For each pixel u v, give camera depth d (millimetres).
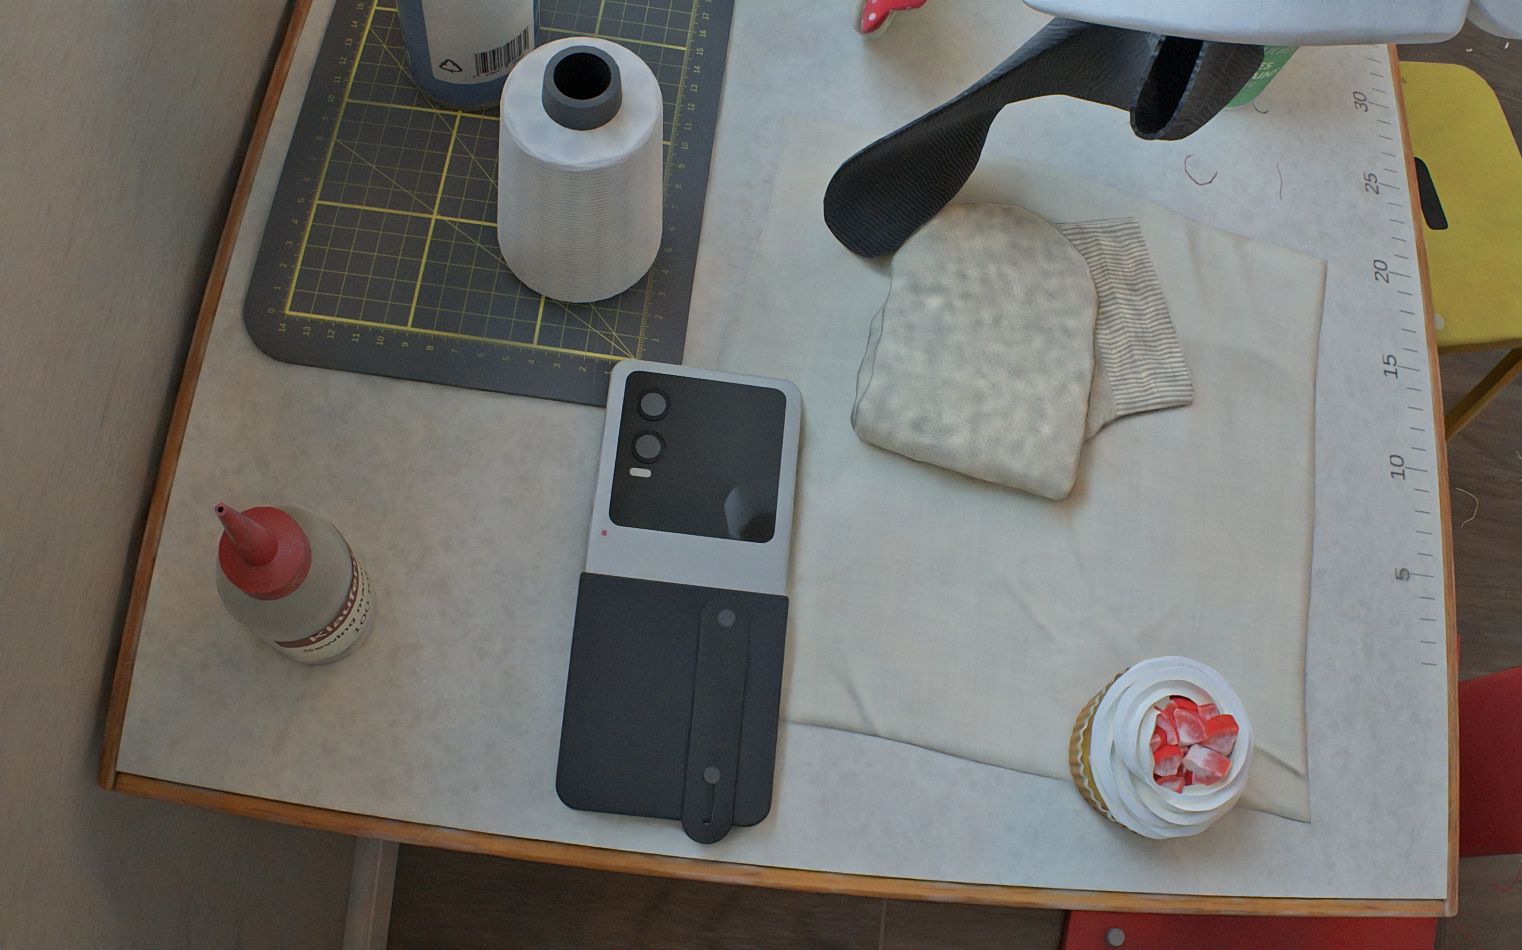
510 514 462
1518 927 1269
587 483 471
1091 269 525
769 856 441
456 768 432
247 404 458
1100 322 518
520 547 459
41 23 314
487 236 490
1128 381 512
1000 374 491
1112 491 504
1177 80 439
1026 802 461
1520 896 1281
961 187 522
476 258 487
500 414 473
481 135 503
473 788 431
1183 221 549
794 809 447
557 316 485
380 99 501
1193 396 523
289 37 507
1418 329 557
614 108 397
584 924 1127
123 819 463
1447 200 968
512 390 473
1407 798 486
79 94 348
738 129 527
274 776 420
